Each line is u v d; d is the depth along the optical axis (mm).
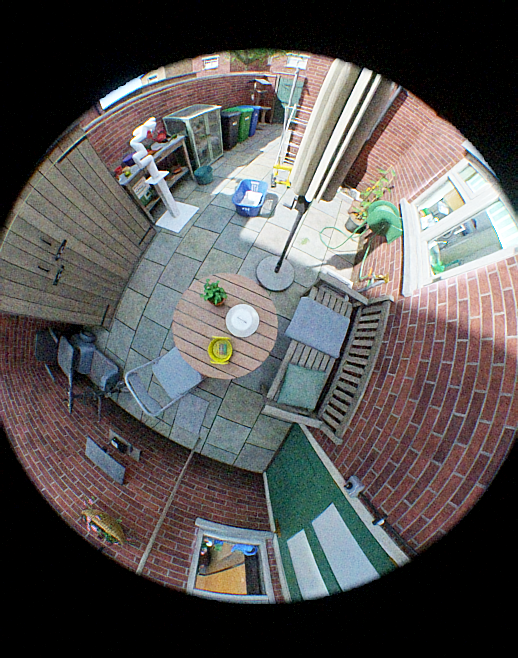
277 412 1103
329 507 570
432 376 500
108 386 1235
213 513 781
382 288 1196
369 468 559
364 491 469
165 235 1768
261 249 1853
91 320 1251
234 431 1650
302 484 947
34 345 633
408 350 730
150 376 1618
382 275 1242
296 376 1245
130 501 482
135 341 1634
